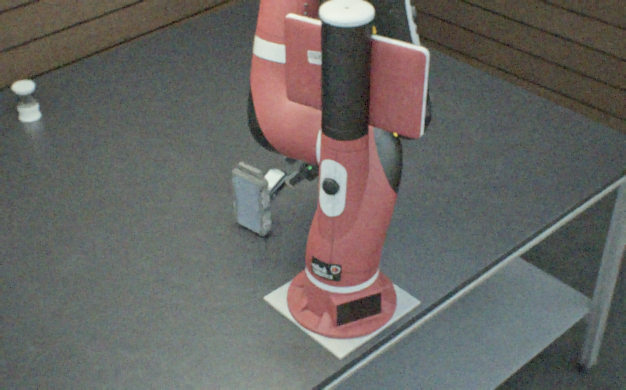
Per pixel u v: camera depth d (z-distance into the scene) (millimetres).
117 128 2287
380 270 1854
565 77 3412
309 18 1624
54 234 1954
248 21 2761
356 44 1408
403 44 1424
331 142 1518
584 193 2059
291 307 1741
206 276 1843
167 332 1719
